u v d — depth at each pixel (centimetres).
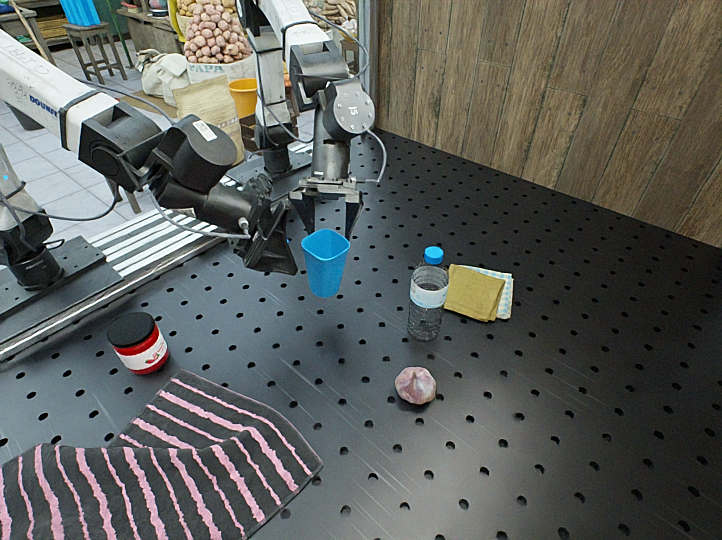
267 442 55.0
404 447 55.0
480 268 80.0
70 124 44.1
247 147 319.9
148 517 48.6
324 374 63.7
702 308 73.3
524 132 101.6
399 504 49.8
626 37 78.9
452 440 55.7
